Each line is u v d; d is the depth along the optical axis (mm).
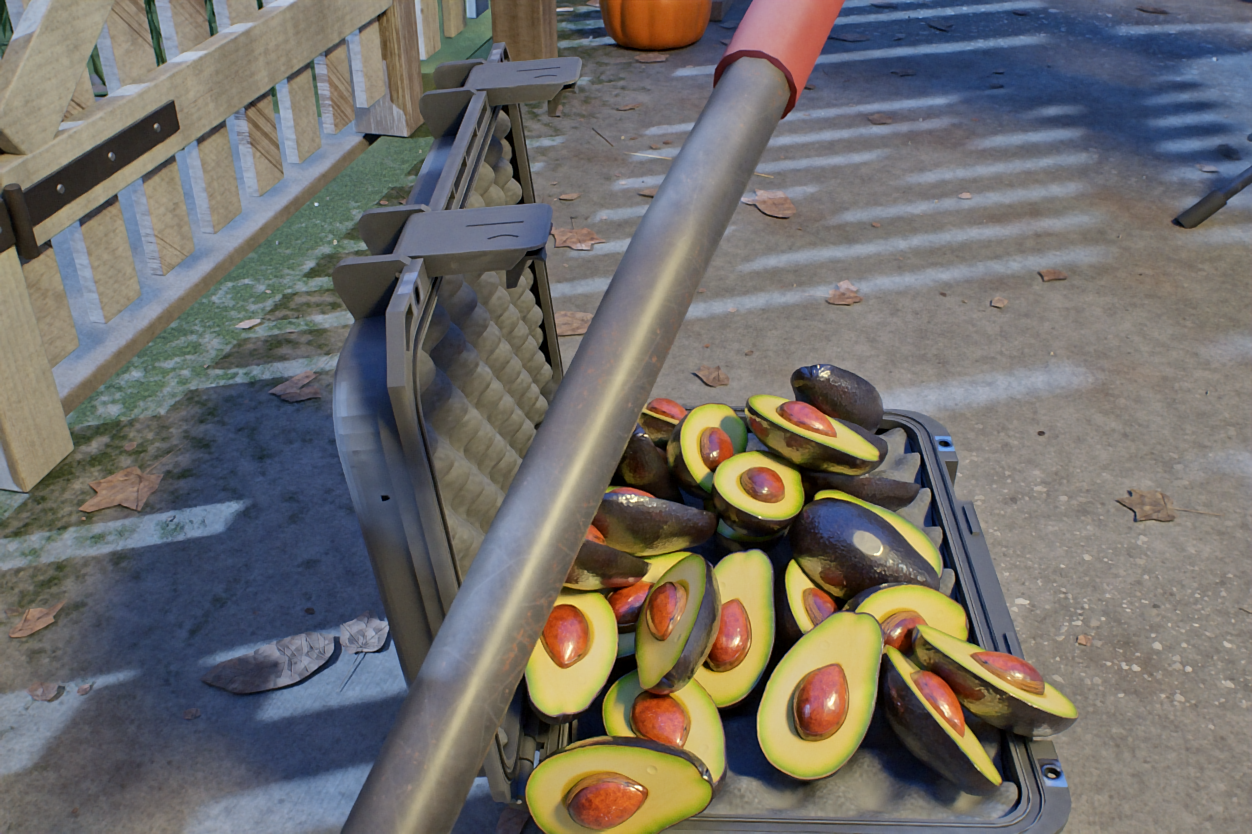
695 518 836
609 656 777
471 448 757
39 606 1007
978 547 930
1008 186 1743
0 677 941
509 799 706
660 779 676
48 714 910
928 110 2003
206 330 1389
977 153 1847
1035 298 1462
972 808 750
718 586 780
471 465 725
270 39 1447
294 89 1570
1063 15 2469
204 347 1357
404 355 553
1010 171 1789
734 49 471
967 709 765
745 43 470
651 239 408
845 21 2427
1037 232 1615
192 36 1335
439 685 344
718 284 1488
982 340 1378
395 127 1880
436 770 334
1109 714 914
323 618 997
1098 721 909
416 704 343
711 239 417
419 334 579
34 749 882
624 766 679
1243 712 917
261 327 1395
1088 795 852
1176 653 968
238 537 1082
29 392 1114
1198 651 970
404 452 570
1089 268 1529
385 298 607
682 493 1009
